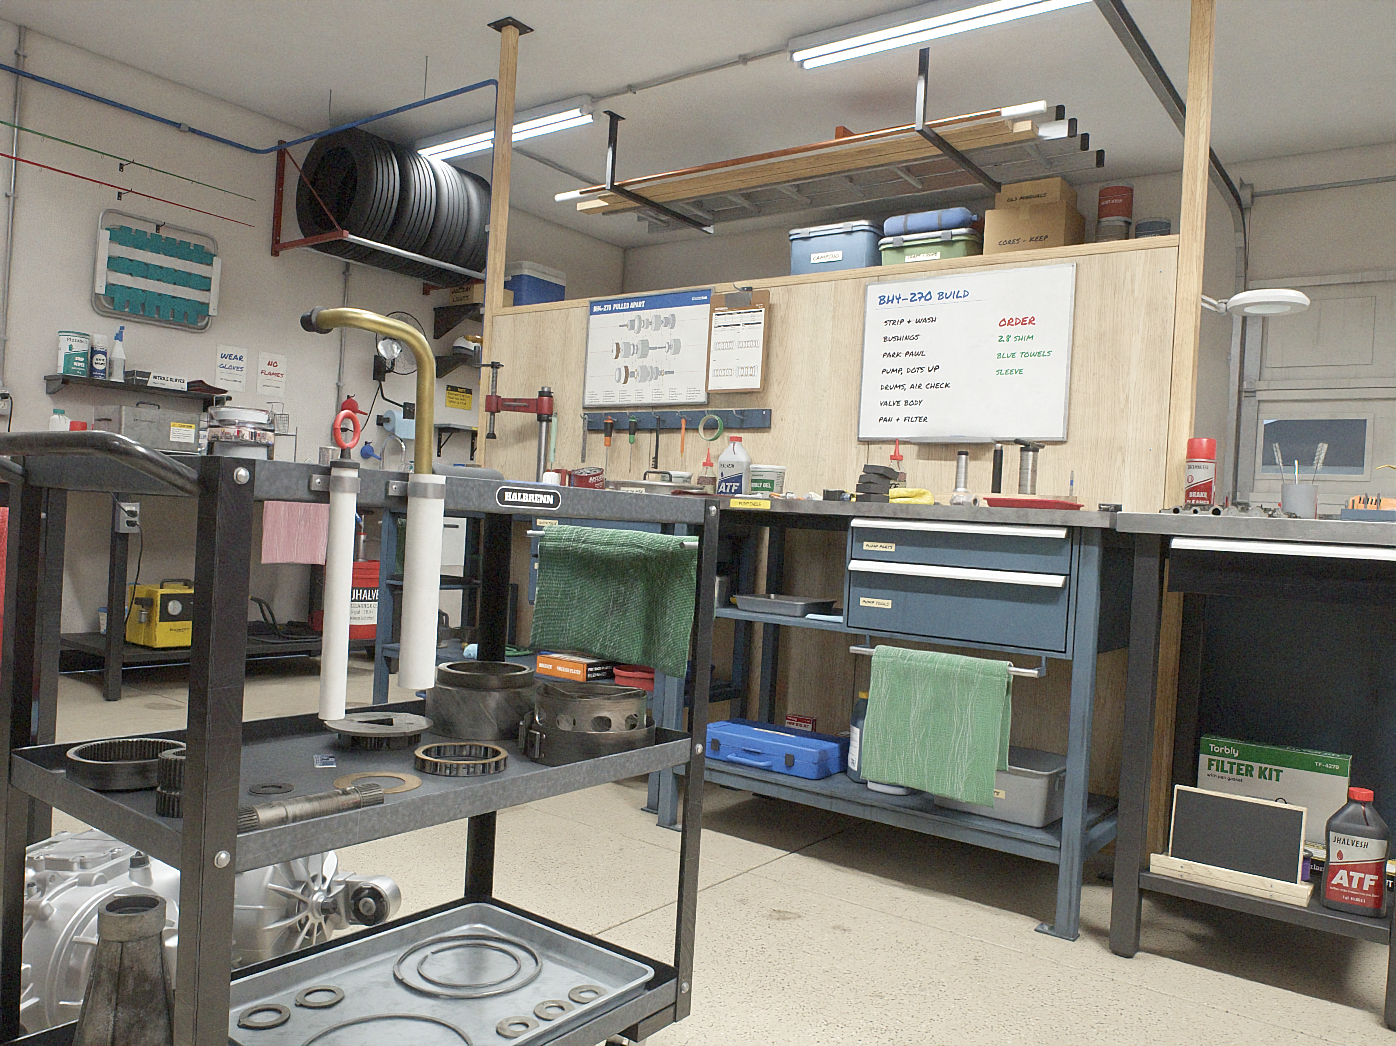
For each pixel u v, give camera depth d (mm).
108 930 1119
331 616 944
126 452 835
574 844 2624
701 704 1443
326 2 3978
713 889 2358
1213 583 1997
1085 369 2719
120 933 1118
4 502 1968
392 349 5673
